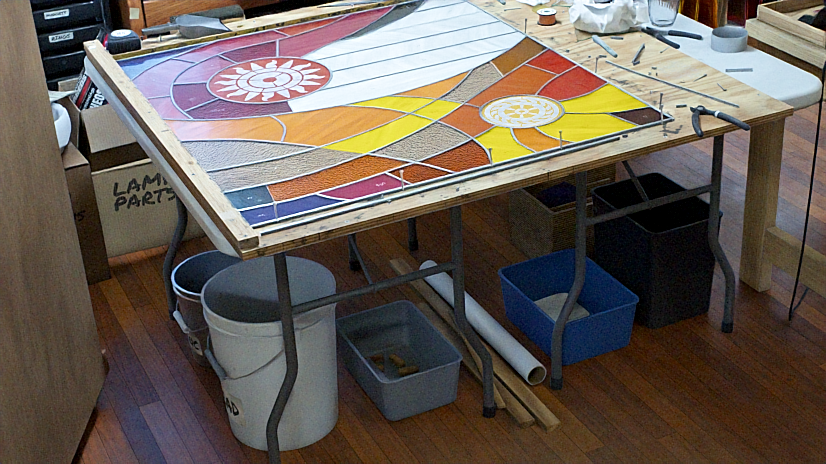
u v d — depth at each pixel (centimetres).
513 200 379.7
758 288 355.6
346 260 383.8
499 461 297.8
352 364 326.0
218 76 310.5
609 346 332.8
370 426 312.0
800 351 330.1
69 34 405.2
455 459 299.3
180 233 348.9
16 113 267.6
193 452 306.7
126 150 381.5
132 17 396.2
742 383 319.3
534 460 297.4
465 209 408.4
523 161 259.8
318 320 292.3
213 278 304.6
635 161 432.2
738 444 298.6
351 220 242.8
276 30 337.2
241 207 249.0
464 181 254.7
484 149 265.9
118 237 390.8
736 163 426.9
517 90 293.0
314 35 332.3
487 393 309.2
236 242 235.8
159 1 397.8
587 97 287.3
